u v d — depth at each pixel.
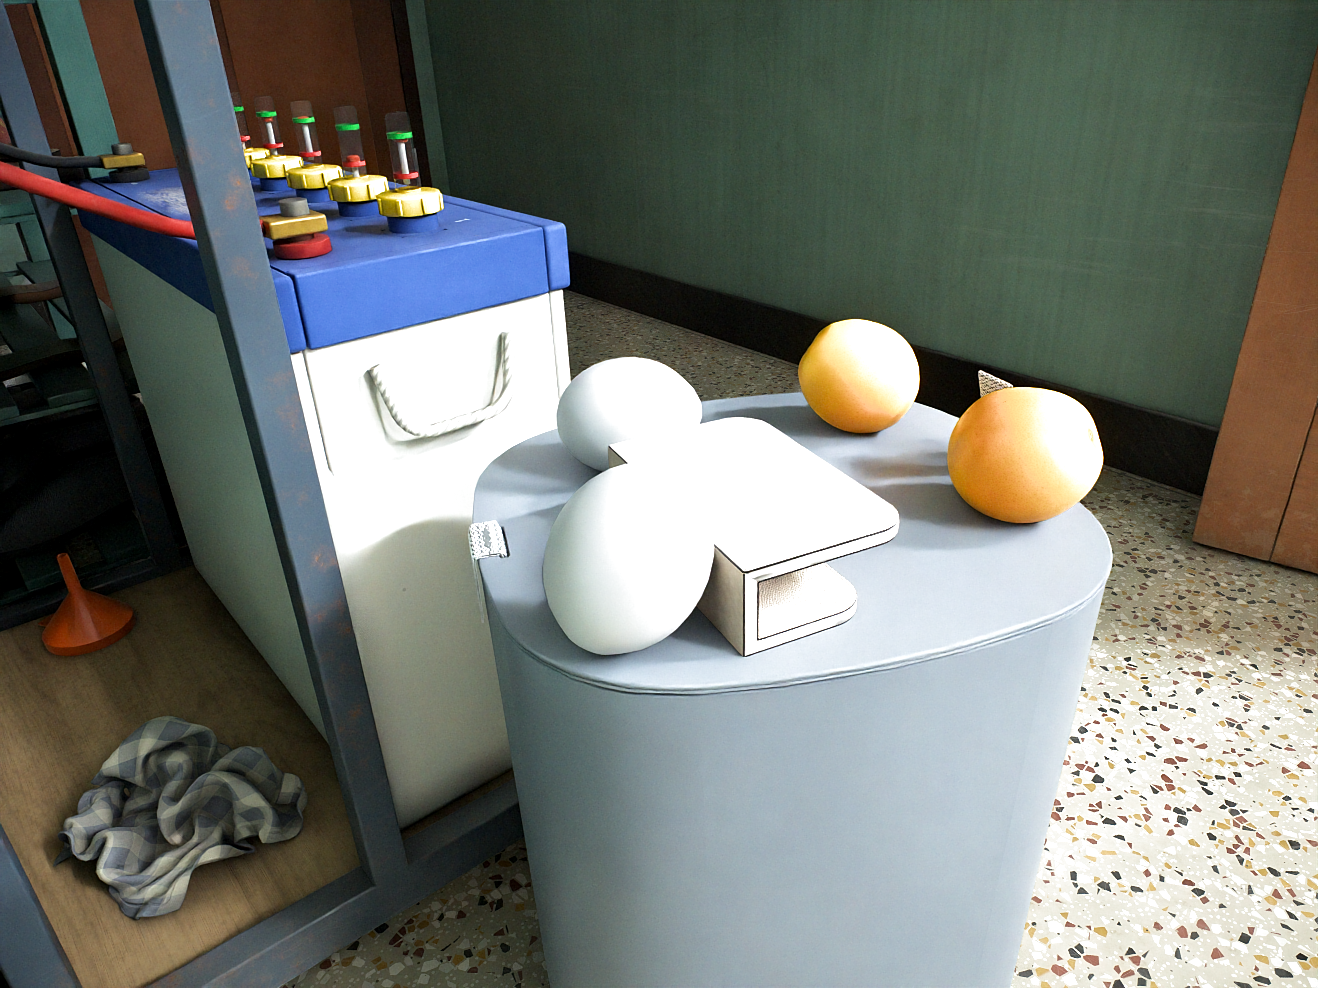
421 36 2.486
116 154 0.816
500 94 2.321
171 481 0.958
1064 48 1.249
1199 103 1.147
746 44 1.667
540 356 0.624
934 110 1.425
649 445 0.453
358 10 2.368
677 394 0.493
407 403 0.573
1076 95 1.257
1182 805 0.808
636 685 0.356
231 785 0.683
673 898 0.411
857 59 1.501
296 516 0.509
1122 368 1.328
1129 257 1.271
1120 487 1.323
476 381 0.599
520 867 0.776
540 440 0.560
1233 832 0.781
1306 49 1.049
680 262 1.997
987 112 1.361
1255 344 1.046
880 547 0.437
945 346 1.546
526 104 2.249
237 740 0.785
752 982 0.441
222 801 0.700
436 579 0.630
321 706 0.579
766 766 0.378
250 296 0.456
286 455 0.494
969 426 0.440
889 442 0.539
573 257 2.281
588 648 0.361
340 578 0.539
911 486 0.490
